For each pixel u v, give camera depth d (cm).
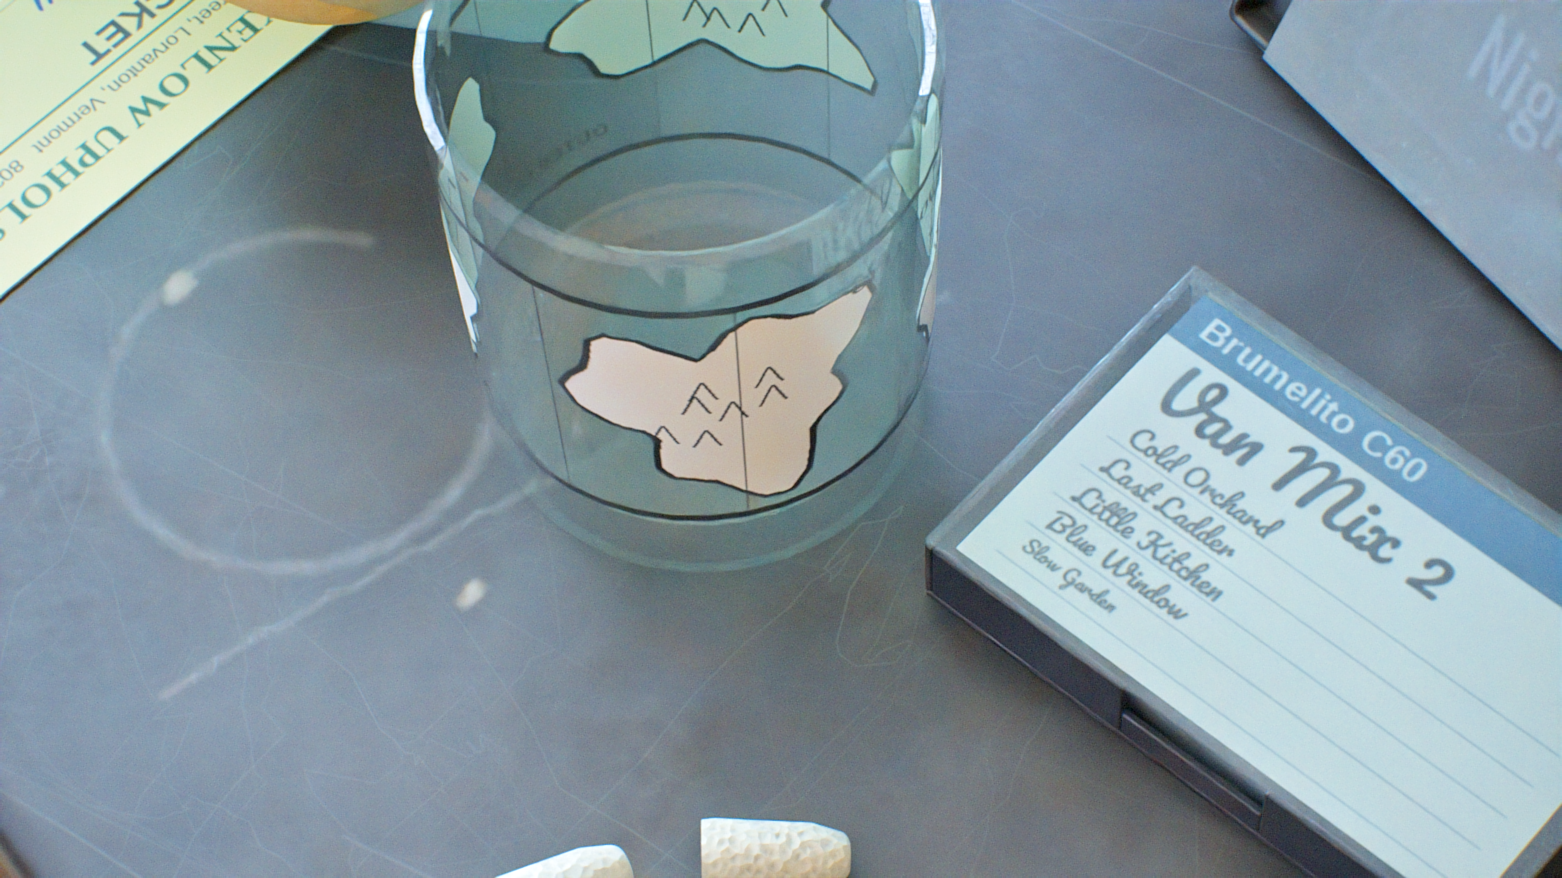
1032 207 68.0
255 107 69.8
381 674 63.3
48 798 62.3
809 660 63.2
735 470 61.3
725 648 63.4
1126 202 67.9
